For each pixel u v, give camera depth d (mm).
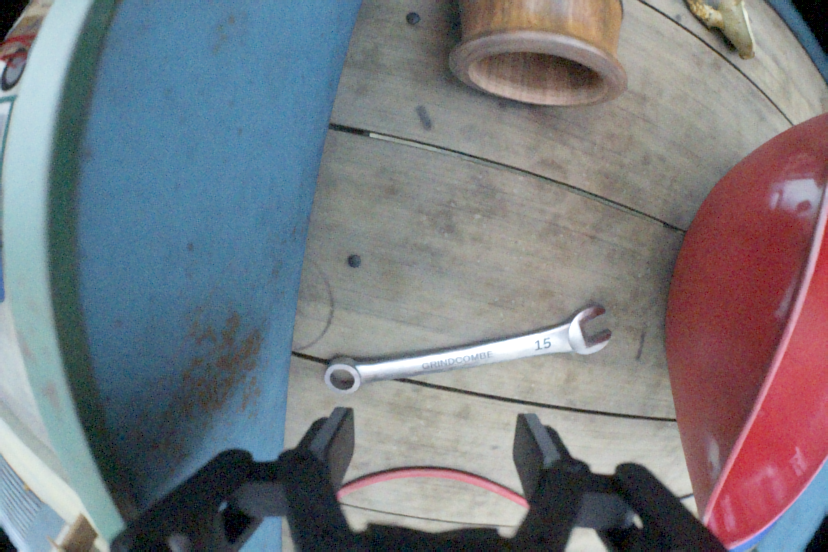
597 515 85
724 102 176
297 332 239
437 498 286
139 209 62
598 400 252
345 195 210
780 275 79
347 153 203
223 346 124
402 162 204
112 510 57
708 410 112
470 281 225
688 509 62
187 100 67
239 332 138
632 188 202
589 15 106
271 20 88
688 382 138
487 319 232
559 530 62
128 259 62
